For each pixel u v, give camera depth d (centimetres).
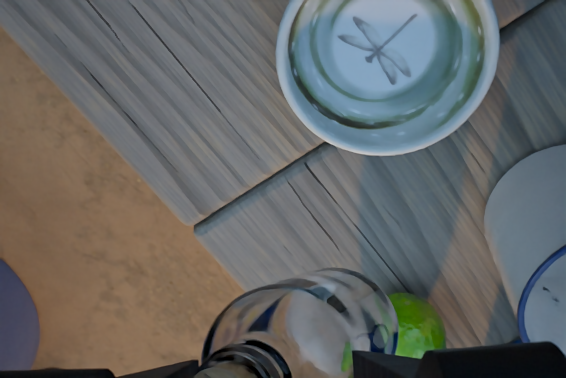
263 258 41.8
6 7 35.2
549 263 32.1
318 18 34.2
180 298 150.1
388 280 42.4
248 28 35.6
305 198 39.9
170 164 39.1
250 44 36.0
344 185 39.5
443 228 40.7
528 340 34.1
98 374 11.9
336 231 40.9
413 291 42.7
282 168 39.4
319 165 39.0
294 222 40.6
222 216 40.6
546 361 11.6
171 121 37.9
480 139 38.2
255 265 42.0
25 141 133.8
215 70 36.6
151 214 140.9
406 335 39.1
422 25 34.6
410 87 36.0
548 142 38.2
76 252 145.1
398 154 38.6
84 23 35.5
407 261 41.8
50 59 36.4
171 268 146.7
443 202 39.9
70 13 35.3
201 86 37.0
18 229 142.8
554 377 11.4
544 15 35.1
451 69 35.3
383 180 39.3
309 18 34.0
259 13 35.2
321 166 39.0
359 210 40.2
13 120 131.8
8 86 128.8
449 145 38.3
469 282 42.4
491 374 11.5
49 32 35.8
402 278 42.3
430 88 35.9
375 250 41.4
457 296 42.9
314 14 34.0
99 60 36.4
